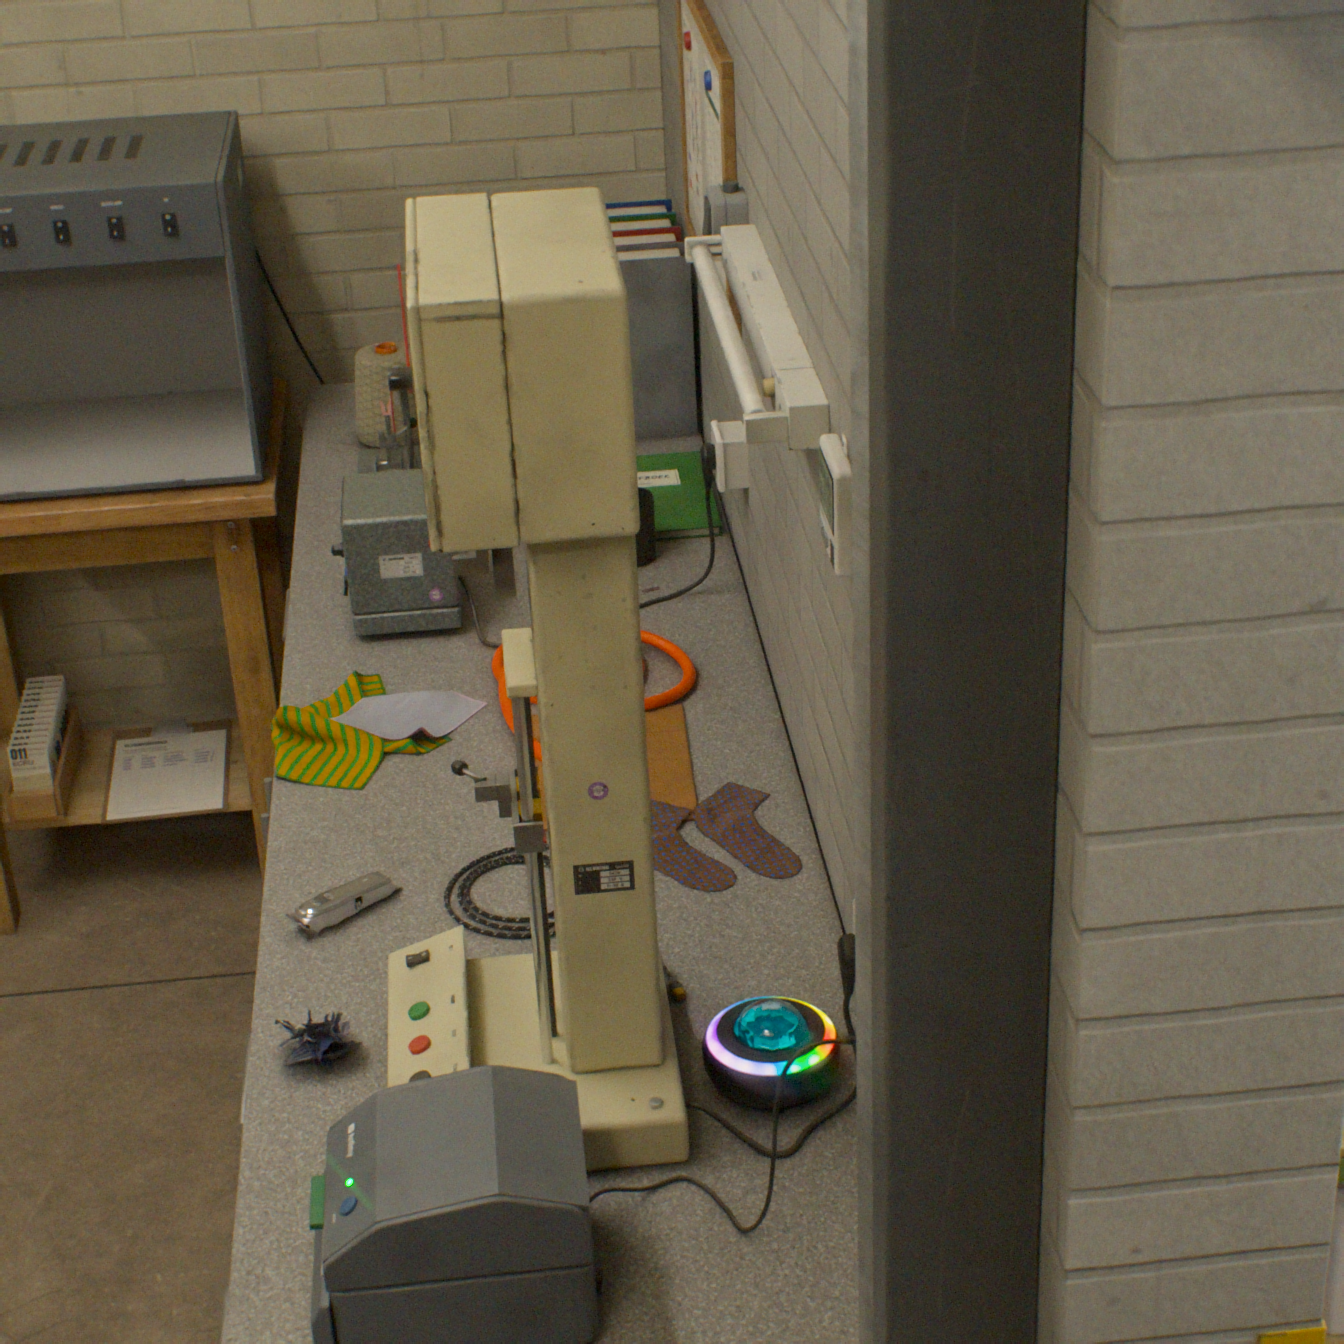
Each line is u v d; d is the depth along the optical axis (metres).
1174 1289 1.804
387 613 3.512
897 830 1.668
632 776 2.363
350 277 4.513
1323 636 1.550
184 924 4.528
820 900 2.903
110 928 4.526
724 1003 2.730
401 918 2.903
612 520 2.149
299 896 2.953
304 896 2.953
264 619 4.272
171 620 4.804
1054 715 1.638
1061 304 1.498
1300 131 1.389
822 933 2.843
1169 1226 1.774
